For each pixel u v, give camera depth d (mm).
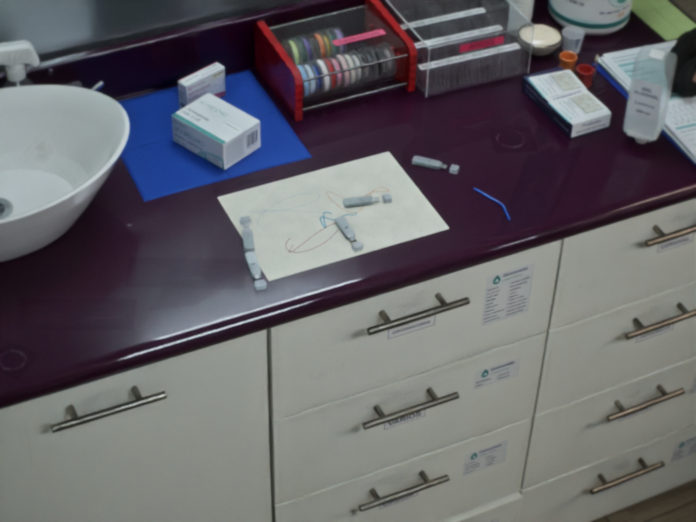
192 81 2329
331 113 2368
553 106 2346
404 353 2225
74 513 2127
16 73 2204
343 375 2194
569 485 2701
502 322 2284
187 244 2110
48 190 2165
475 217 2171
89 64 2320
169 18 2364
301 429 2234
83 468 2072
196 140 2255
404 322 2121
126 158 2265
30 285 2036
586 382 2501
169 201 2186
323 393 2201
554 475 2653
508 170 2261
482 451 2494
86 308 2002
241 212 2168
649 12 2640
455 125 2350
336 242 2120
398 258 2096
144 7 2329
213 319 1991
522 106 2396
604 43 2553
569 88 2382
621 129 2353
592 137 2334
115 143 2099
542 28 2513
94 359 1928
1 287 2031
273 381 2132
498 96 2416
